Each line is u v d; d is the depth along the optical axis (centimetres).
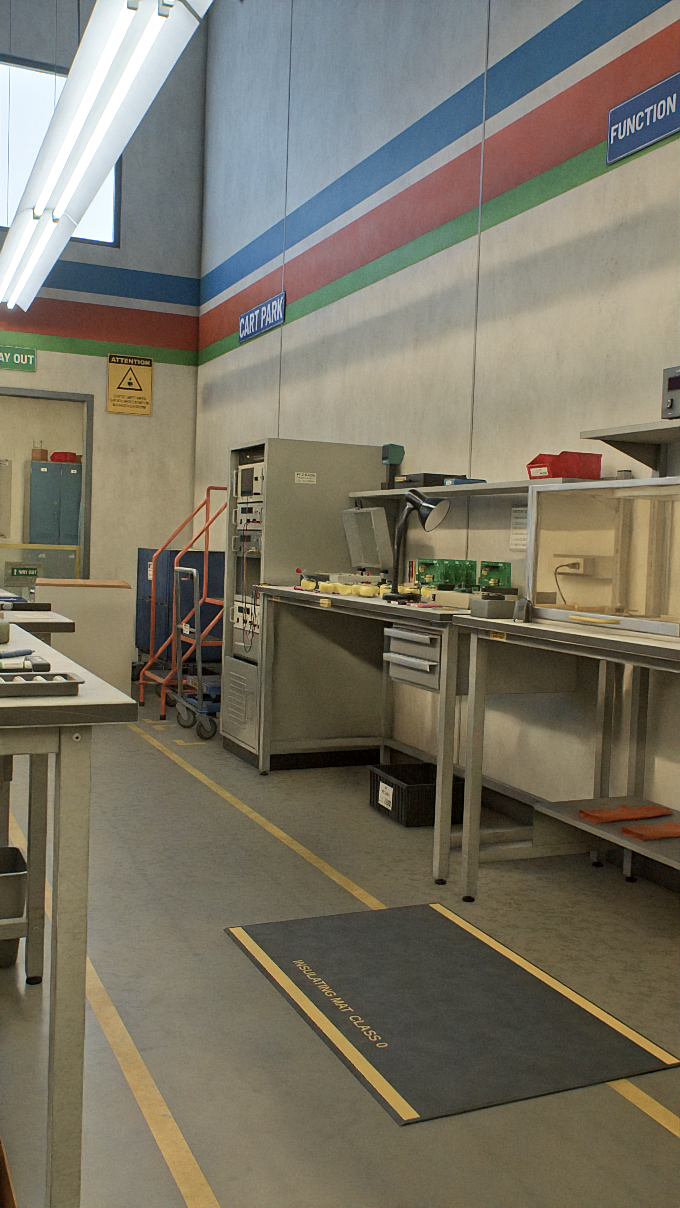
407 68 538.3
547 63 427.3
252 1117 206.6
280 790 478.6
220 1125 203.3
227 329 798.5
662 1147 201.2
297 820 428.1
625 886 358.1
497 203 459.8
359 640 534.0
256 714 517.7
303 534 518.4
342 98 611.4
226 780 494.7
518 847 343.1
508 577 430.7
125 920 310.0
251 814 434.7
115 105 405.1
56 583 699.5
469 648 357.1
